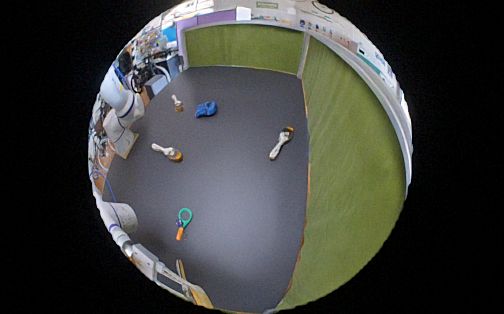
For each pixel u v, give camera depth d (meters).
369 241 0.124
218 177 0.622
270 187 0.603
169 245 0.419
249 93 0.991
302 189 0.597
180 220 0.477
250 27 0.912
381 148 0.177
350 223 0.225
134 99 0.521
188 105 0.911
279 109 0.896
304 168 0.658
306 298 0.158
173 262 0.370
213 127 0.790
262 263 0.413
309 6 1.463
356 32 1.380
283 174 0.639
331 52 0.444
